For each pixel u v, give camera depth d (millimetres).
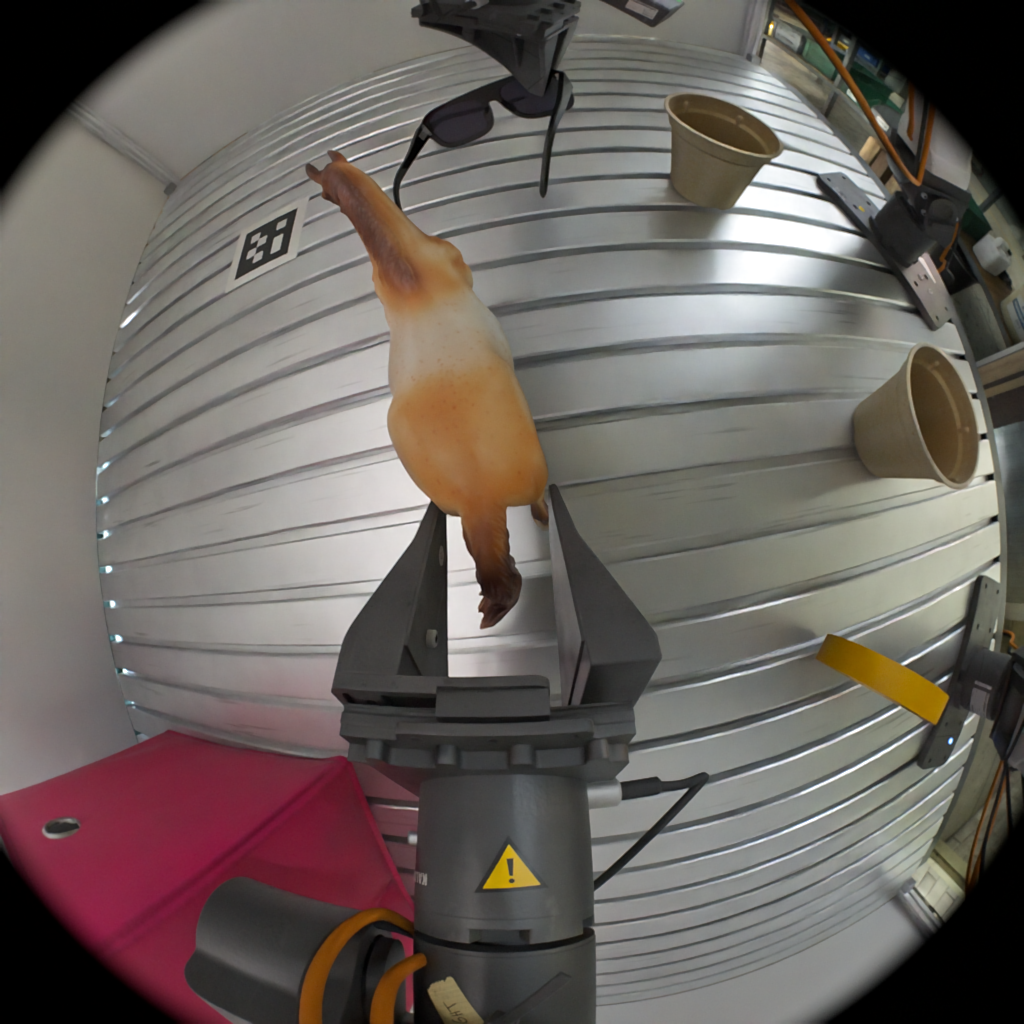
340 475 269
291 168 303
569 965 57
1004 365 423
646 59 242
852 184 194
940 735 168
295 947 52
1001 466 523
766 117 218
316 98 316
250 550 280
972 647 167
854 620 209
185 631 293
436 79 282
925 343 128
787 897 194
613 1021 174
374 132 287
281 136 317
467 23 108
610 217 246
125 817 120
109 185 219
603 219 247
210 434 293
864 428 195
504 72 269
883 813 182
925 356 137
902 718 191
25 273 138
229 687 283
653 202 241
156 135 228
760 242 226
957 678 170
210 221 322
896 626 200
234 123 305
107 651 314
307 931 60
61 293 219
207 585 288
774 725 216
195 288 321
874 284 206
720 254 232
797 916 185
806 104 205
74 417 290
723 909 206
